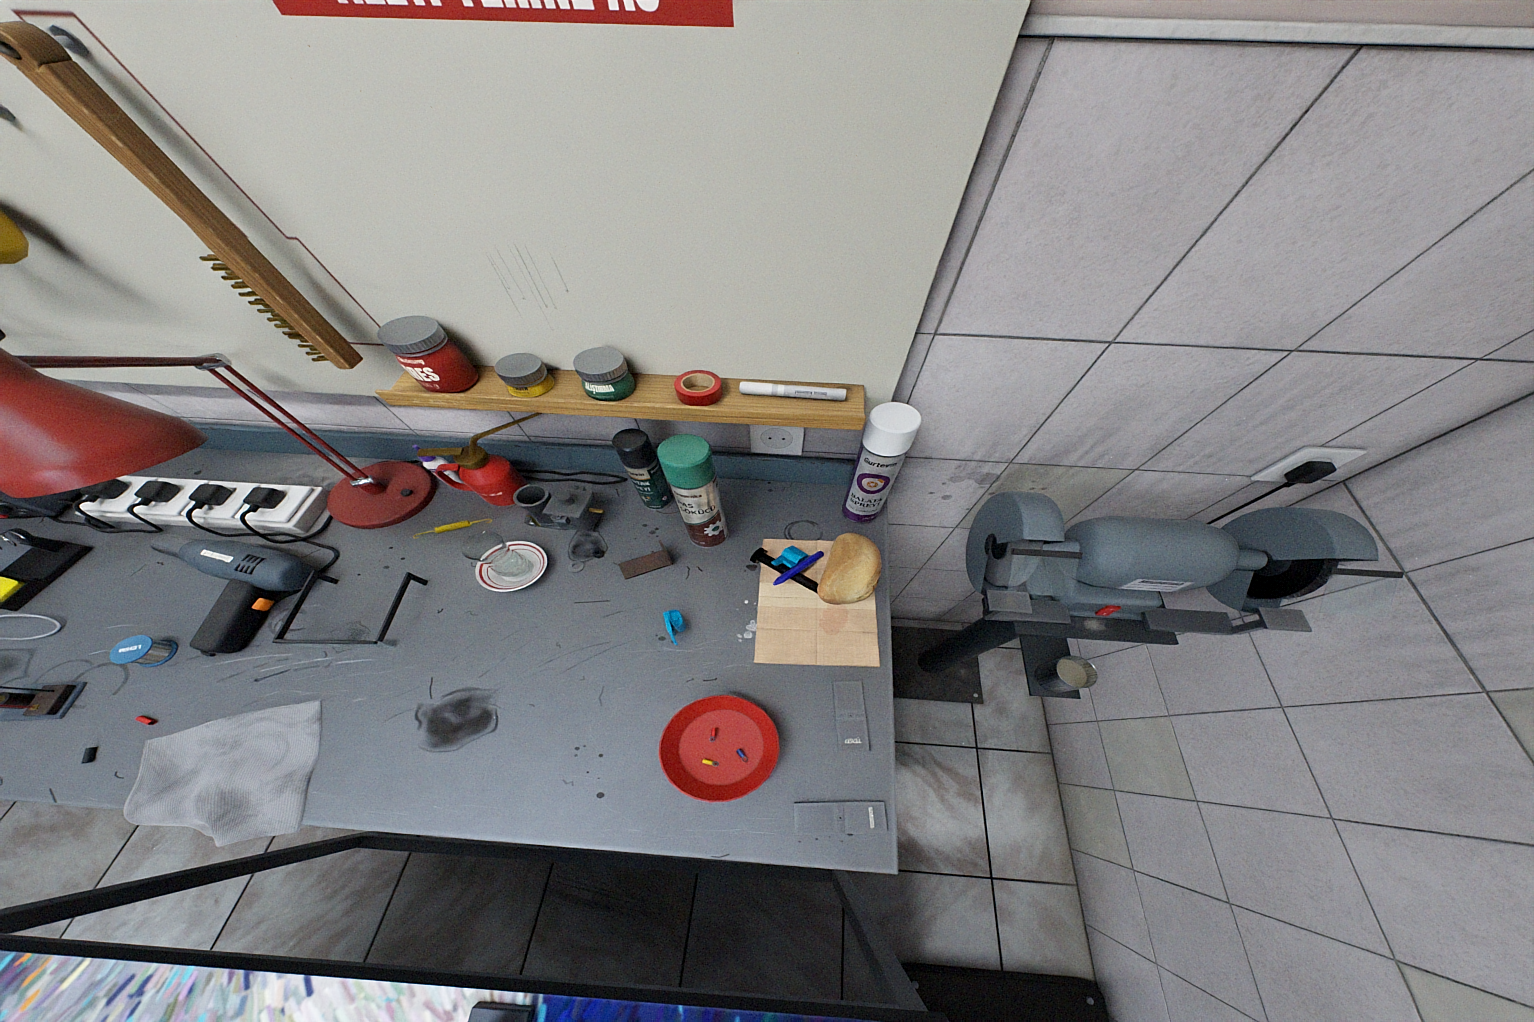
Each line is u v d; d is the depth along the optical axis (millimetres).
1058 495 808
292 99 338
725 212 389
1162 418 616
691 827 542
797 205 381
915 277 431
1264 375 539
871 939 678
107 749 583
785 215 388
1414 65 301
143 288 503
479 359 567
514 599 691
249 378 629
